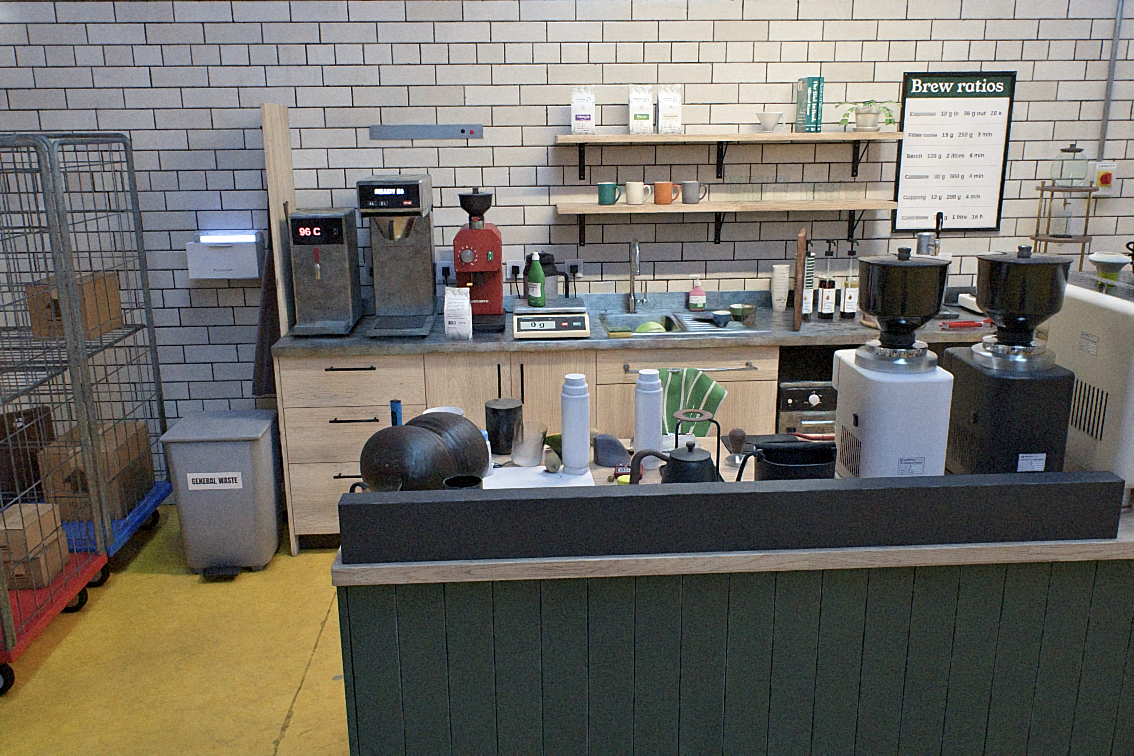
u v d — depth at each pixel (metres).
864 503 1.924
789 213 4.406
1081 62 4.301
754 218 4.403
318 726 2.892
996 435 2.073
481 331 4.028
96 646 3.352
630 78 4.210
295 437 3.901
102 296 3.916
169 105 4.132
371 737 2.026
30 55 4.049
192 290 4.345
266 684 3.113
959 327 3.986
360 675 1.986
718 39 4.188
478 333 3.990
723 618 1.998
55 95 4.096
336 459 3.935
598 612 1.978
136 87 4.106
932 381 2.019
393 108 4.187
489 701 2.019
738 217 4.397
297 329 3.929
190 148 4.184
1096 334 2.098
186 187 4.226
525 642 1.987
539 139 4.256
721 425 3.990
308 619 3.521
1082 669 2.080
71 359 3.396
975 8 4.214
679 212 4.376
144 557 4.044
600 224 4.370
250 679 3.142
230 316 4.386
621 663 2.013
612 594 1.969
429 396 3.887
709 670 2.029
